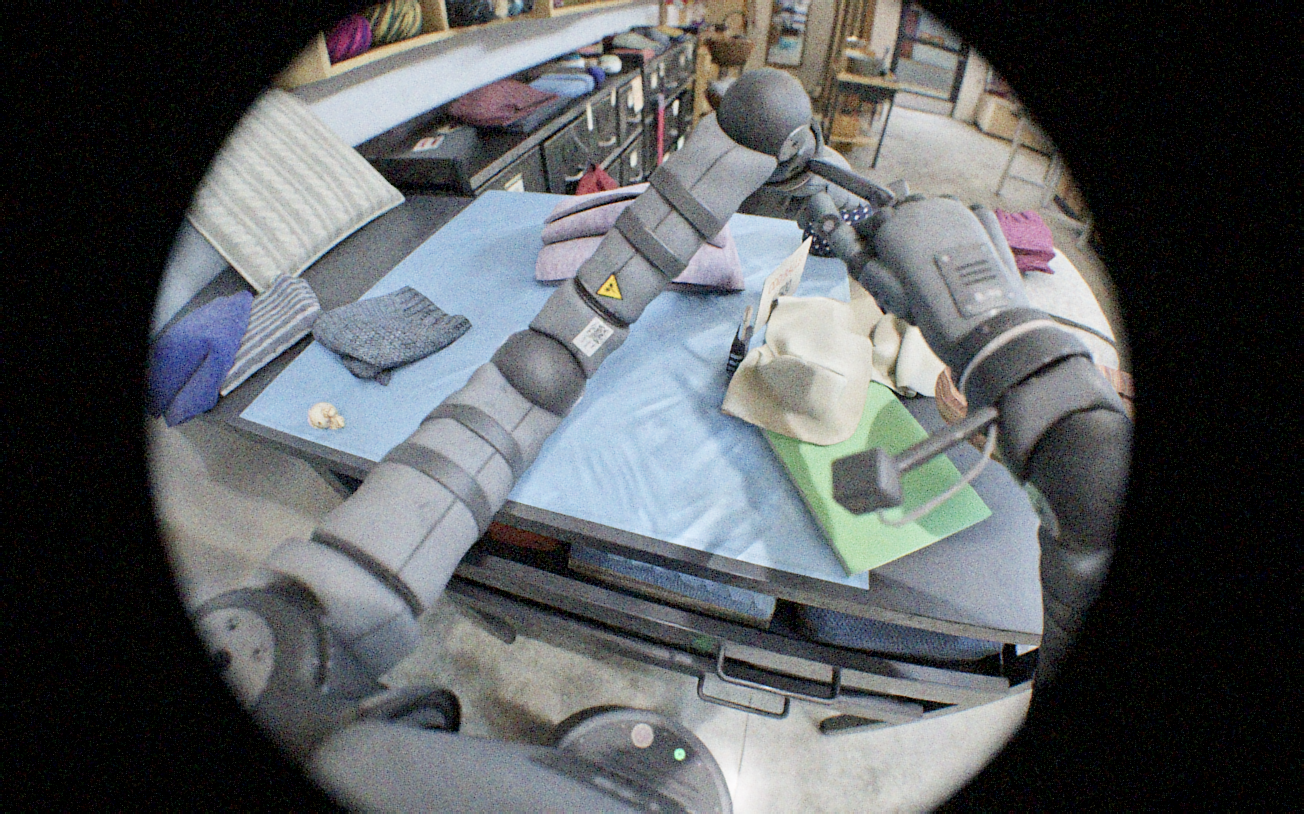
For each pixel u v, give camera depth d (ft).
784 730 3.487
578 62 5.481
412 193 3.183
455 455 0.819
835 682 1.647
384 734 0.369
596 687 3.762
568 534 1.312
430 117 3.942
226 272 2.429
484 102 3.481
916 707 2.076
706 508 1.325
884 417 1.509
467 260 2.321
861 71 10.419
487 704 3.654
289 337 1.836
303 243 2.276
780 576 1.185
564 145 4.093
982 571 1.162
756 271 2.198
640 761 2.824
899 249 0.754
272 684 0.454
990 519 1.270
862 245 0.847
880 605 1.120
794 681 2.212
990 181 12.075
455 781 0.339
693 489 1.369
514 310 2.006
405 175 2.992
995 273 0.678
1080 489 0.468
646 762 2.820
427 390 1.674
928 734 3.353
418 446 0.808
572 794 0.354
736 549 1.237
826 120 13.088
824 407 1.387
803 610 1.763
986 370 0.623
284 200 2.175
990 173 12.613
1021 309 0.612
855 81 10.502
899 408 1.536
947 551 1.210
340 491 1.799
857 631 1.545
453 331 1.829
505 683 3.776
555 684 3.777
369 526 0.683
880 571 1.182
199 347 1.572
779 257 2.290
